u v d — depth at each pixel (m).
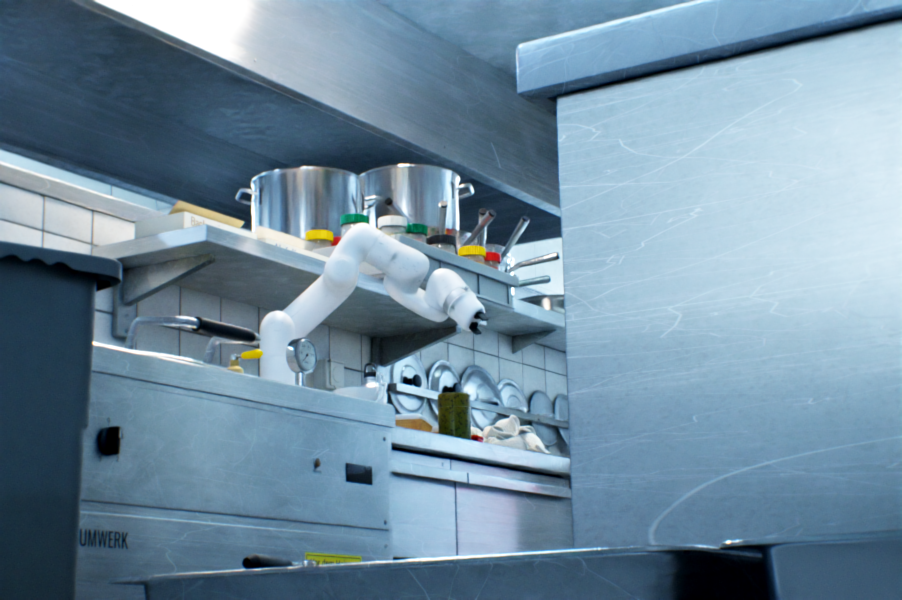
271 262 3.816
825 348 1.268
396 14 5.139
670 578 0.689
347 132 6.469
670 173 1.366
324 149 6.676
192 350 4.055
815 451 1.258
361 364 4.662
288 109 6.188
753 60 1.342
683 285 1.342
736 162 1.335
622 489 1.341
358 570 0.763
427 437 3.570
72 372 1.885
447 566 0.738
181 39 4.174
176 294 4.034
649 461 1.332
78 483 1.876
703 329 1.326
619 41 1.394
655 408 1.337
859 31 1.297
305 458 2.943
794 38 1.320
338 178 4.668
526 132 5.760
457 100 5.386
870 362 1.246
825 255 1.280
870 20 1.286
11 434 1.819
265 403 2.869
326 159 6.808
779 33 1.315
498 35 5.345
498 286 4.565
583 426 1.370
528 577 0.716
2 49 5.534
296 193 4.627
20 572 1.803
